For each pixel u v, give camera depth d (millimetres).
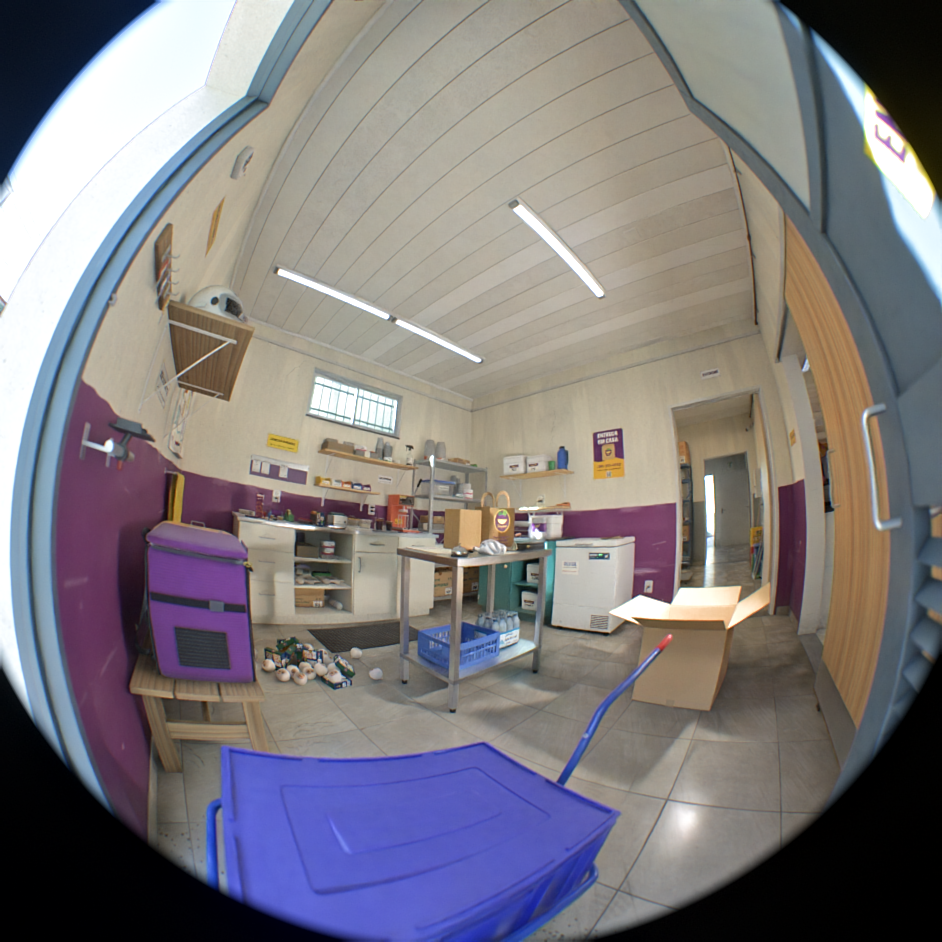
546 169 1414
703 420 5345
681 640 1080
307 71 548
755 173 345
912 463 108
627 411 3205
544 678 1592
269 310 2728
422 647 1541
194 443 2271
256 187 1185
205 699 454
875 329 164
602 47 615
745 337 2304
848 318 230
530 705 1266
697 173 1145
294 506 2911
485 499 4271
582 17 488
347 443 3251
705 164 1062
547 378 4069
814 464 1328
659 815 329
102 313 276
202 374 1181
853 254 160
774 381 2038
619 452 3180
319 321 2995
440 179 1537
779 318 1275
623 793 485
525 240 2001
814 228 231
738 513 6587
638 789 482
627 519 2944
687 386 2746
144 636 615
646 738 774
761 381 2146
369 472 3603
